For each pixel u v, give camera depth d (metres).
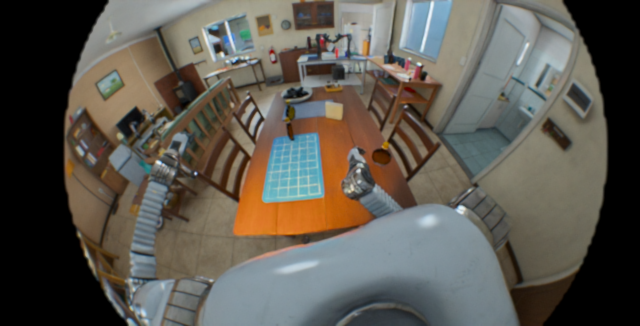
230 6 1.935
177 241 0.871
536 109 1.199
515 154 0.792
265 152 0.776
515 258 0.598
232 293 0.061
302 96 1.150
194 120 1.305
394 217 0.126
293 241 1.057
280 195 0.593
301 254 0.101
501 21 0.619
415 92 2.136
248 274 0.079
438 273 0.062
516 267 0.545
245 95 3.160
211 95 1.527
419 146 1.817
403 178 0.647
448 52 1.369
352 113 1.038
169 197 0.973
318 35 1.957
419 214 0.116
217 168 1.578
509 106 1.804
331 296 0.063
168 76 2.375
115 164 0.695
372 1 2.409
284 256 0.100
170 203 0.922
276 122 0.979
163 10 0.866
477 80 1.234
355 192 0.317
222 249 0.933
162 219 0.985
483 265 0.057
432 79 1.737
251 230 0.479
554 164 0.398
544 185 0.481
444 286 0.055
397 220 0.117
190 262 0.772
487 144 1.843
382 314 0.052
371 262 0.080
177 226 0.982
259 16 2.321
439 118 1.844
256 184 0.631
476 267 0.058
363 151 0.517
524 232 0.596
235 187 0.746
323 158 0.743
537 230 0.464
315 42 3.115
